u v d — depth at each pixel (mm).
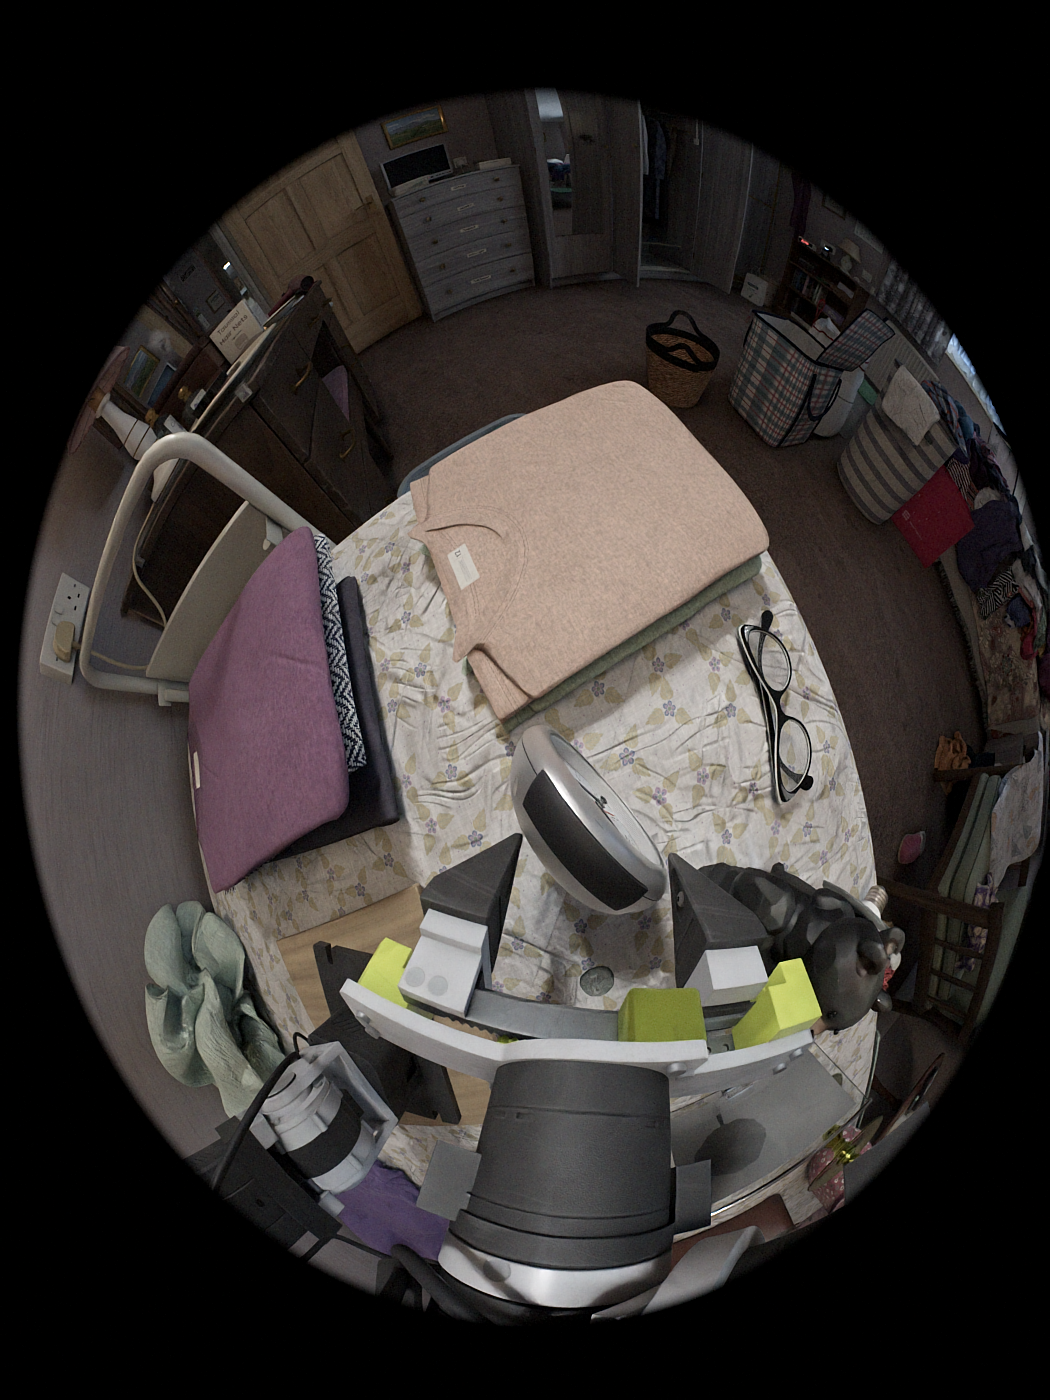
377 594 273
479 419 1010
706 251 823
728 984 68
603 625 203
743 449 861
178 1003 108
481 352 1118
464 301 1242
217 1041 110
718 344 992
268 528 236
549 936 209
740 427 880
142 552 168
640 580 205
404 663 257
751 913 89
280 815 163
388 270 909
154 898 164
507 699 208
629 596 204
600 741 226
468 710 243
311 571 199
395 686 255
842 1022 51
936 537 501
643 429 230
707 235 684
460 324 1228
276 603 188
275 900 241
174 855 234
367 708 229
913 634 655
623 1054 52
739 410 870
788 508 805
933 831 516
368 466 590
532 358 1059
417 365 1176
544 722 234
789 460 835
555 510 228
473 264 988
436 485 245
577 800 119
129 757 186
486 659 217
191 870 260
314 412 344
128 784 174
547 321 1126
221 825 179
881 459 506
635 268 938
